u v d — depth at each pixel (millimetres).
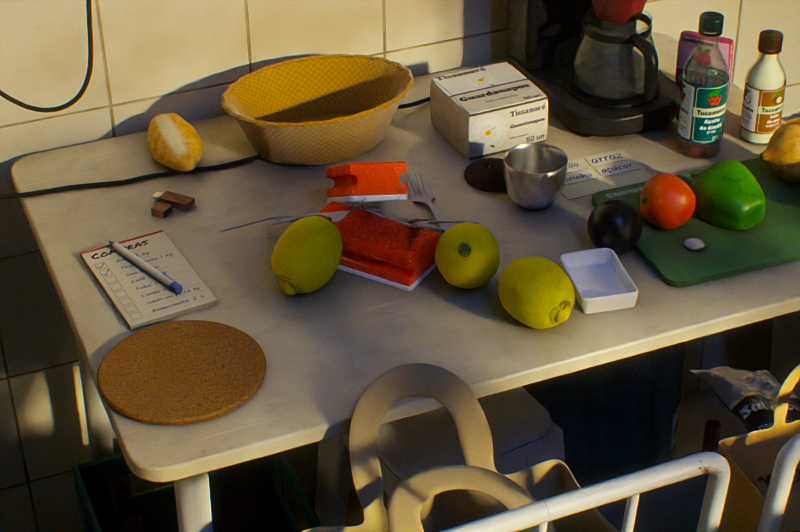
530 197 1904
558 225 1904
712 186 1860
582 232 1890
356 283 1805
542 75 2168
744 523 1658
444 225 1885
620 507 1918
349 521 2577
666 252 1833
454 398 1634
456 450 2045
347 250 1823
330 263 1762
